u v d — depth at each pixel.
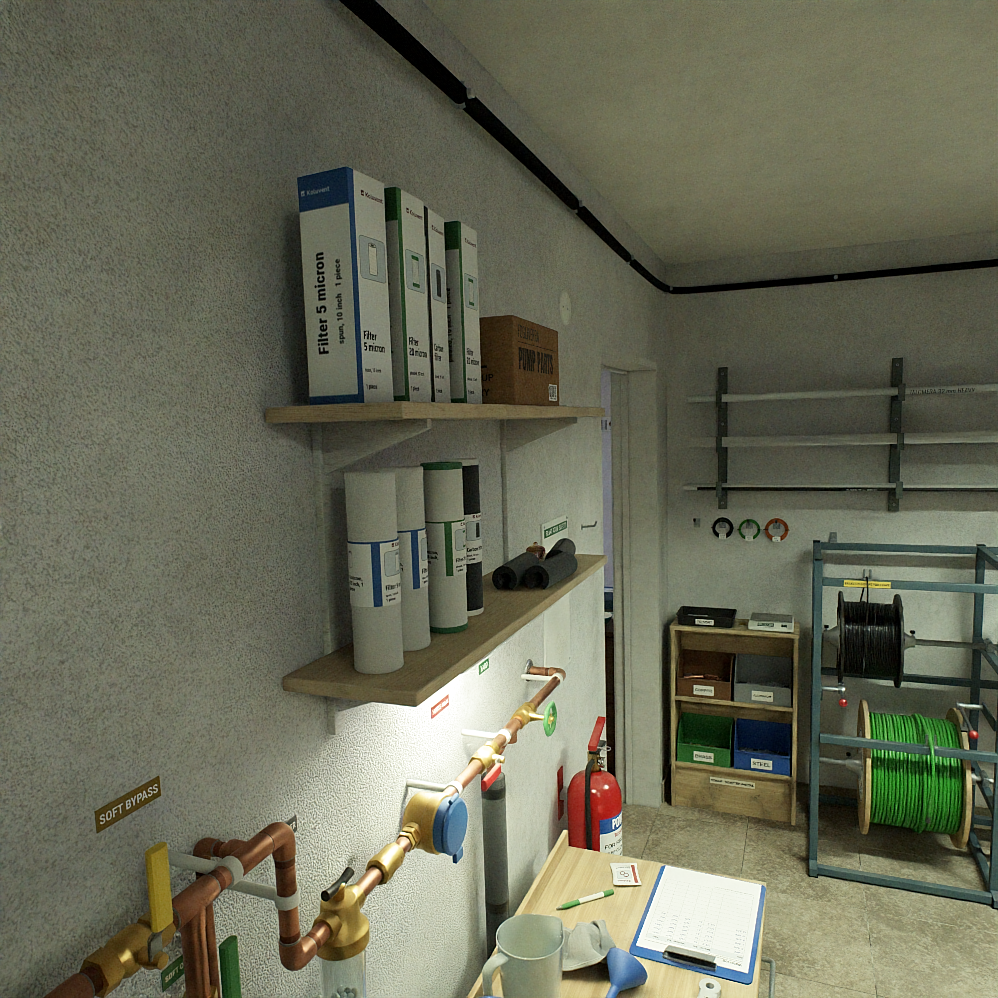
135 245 0.737
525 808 1.815
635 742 3.581
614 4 1.309
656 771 3.559
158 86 0.760
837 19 1.379
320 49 1.012
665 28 1.395
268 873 0.934
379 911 1.184
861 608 3.079
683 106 1.749
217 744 0.850
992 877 2.814
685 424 3.602
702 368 3.543
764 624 3.375
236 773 0.879
